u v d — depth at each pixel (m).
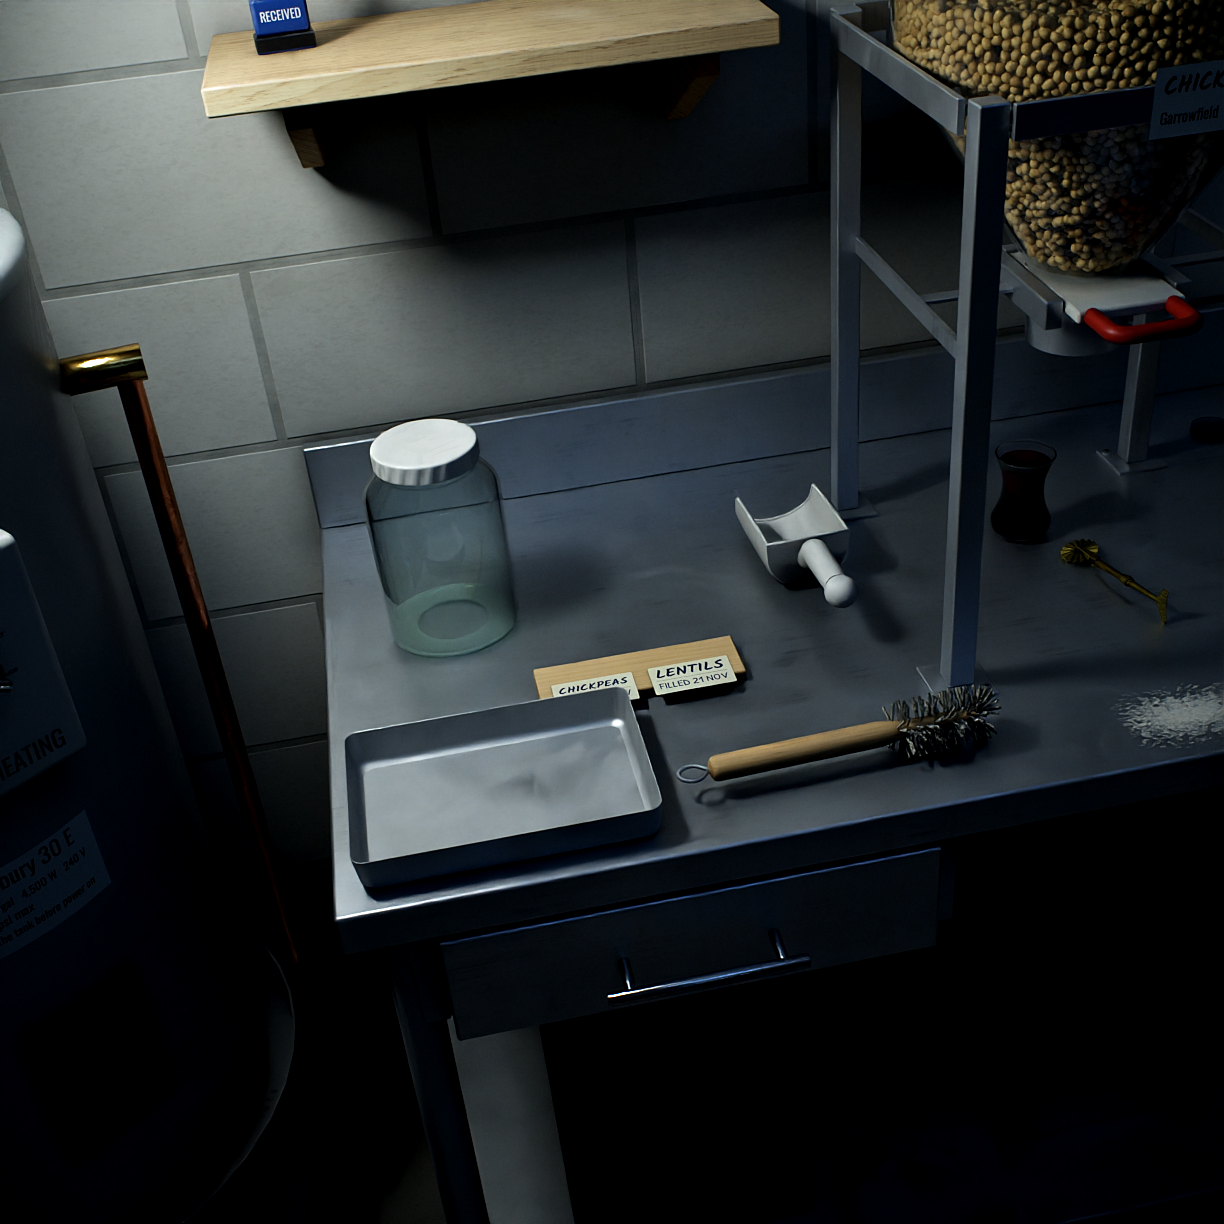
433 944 1.225
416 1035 1.287
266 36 1.294
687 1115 1.810
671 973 1.249
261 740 1.828
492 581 1.411
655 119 1.510
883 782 1.235
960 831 1.225
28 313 1.167
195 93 1.416
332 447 1.613
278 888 1.606
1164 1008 1.694
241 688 1.782
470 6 1.398
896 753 1.265
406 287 1.555
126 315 1.517
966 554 1.251
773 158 1.554
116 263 1.487
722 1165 1.616
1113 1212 1.665
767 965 1.207
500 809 1.243
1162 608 1.385
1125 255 1.267
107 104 1.406
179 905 1.422
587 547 1.586
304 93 1.230
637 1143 1.783
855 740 1.235
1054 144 1.136
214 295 1.522
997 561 1.501
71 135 1.415
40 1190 1.381
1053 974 1.748
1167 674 1.326
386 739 1.299
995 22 1.087
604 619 1.470
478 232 1.538
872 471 1.675
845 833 1.202
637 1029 1.927
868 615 1.439
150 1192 1.467
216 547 1.676
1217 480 1.599
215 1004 1.504
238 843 1.907
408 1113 2.096
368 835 1.229
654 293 1.610
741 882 1.215
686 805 1.231
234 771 1.512
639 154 1.526
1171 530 1.523
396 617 1.434
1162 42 1.058
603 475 1.693
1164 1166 1.707
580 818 1.226
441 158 1.491
